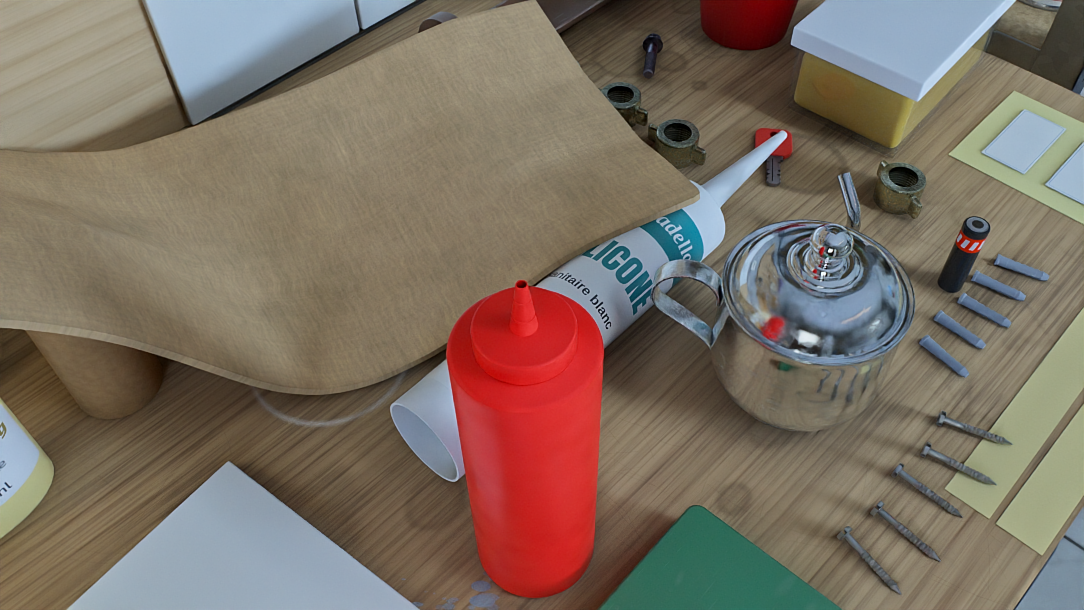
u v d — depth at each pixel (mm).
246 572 446
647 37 694
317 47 694
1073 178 607
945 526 461
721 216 543
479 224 552
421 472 486
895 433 494
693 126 618
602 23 723
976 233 513
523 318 320
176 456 494
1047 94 662
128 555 453
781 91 669
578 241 518
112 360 480
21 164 531
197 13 608
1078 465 480
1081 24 689
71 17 556
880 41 596
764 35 686
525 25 635
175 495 480
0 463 444
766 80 677
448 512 471
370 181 583
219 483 476
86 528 469
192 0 600
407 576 451
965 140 633
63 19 553
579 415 335
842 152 628
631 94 648
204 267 518
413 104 601
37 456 470
